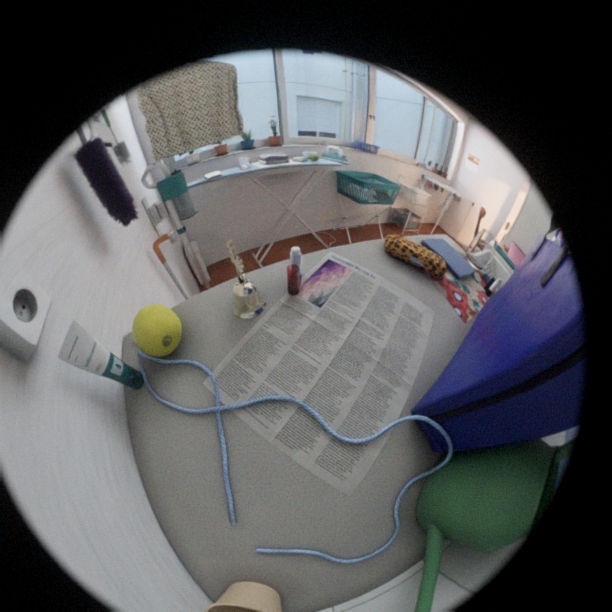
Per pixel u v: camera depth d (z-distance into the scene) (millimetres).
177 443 211
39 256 71
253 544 154
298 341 261
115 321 280
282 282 309
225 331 275
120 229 331
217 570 130
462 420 124
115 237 304
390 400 220
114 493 127
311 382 237
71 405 124
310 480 189
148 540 120
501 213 779
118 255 321
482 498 66
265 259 1647
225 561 139
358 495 176
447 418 145
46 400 85
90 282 208
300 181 1225
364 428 209
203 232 1347
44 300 80
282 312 283
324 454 201
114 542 73
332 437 208
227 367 252
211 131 404
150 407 232
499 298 162
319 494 181
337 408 222
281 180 1170
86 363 146
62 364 125
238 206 1270
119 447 183
